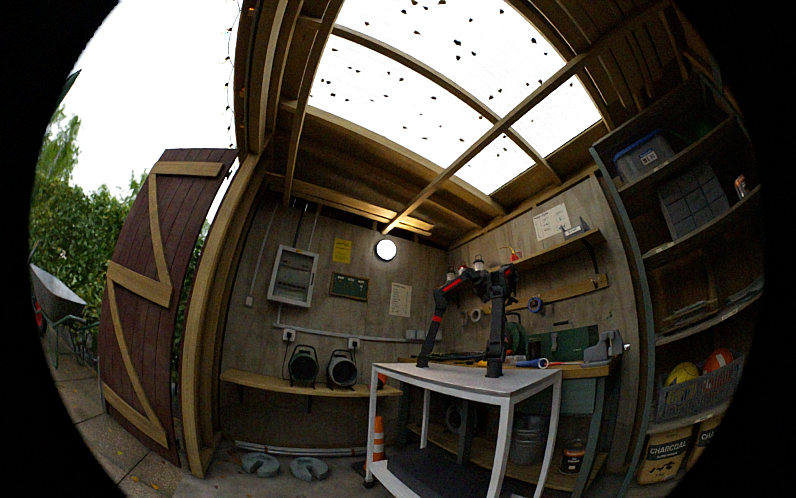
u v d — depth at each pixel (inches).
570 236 41.19
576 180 48.84
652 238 28.12
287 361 53.00
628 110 27.68
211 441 25.41
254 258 58.45
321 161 67.32
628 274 31.52
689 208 13.92
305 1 22.98
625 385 23.45
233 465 24.18
